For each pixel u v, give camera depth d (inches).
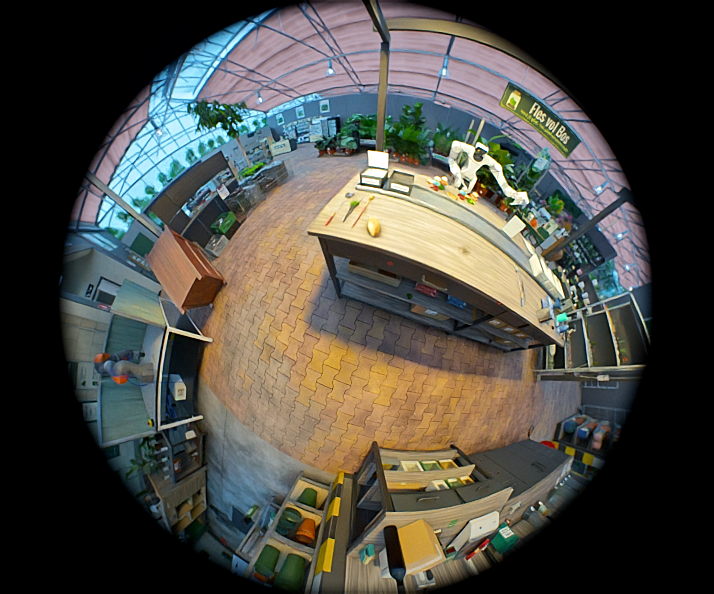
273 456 31.07
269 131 173.24
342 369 49.02
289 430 38.45
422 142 78.40
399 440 36.89
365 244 22.99
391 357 50.15
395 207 26.43
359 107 121.67
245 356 49.45
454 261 21.61
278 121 148.28
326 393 45.68
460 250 22.60
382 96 20.67
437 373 46.73
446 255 22.01
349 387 46.59
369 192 28.73
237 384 44.13
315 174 104.45
